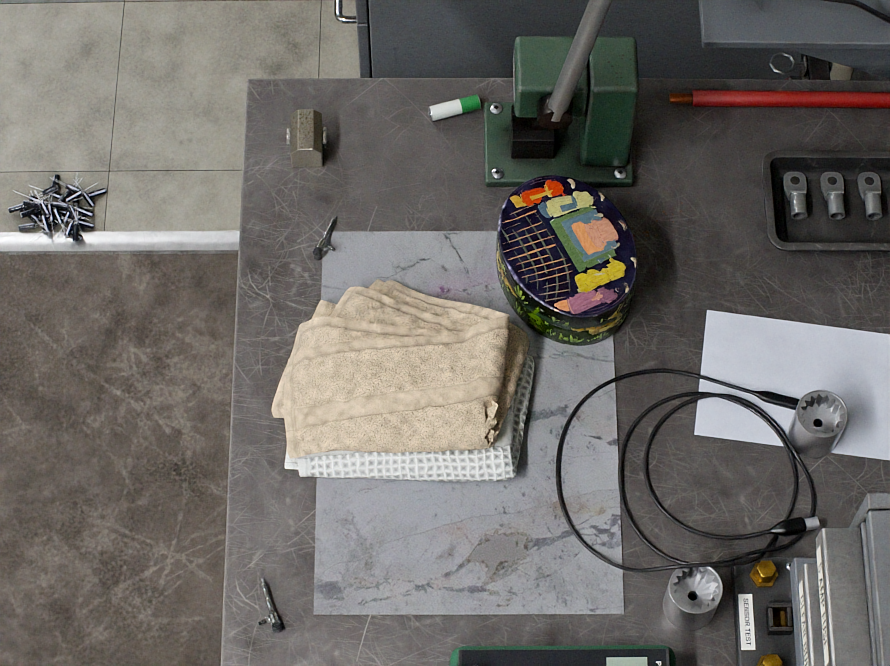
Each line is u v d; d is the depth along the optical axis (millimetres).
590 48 1682
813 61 2310
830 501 1772
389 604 1729
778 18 1968
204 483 2739
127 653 2635
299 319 1847
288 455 1782
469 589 1735
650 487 1773
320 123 1904
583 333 1808
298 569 1743
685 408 1810
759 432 1800
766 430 1801
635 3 2560
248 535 1757
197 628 2650
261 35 3051
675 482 1780
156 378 2805
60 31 3055
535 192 1830
